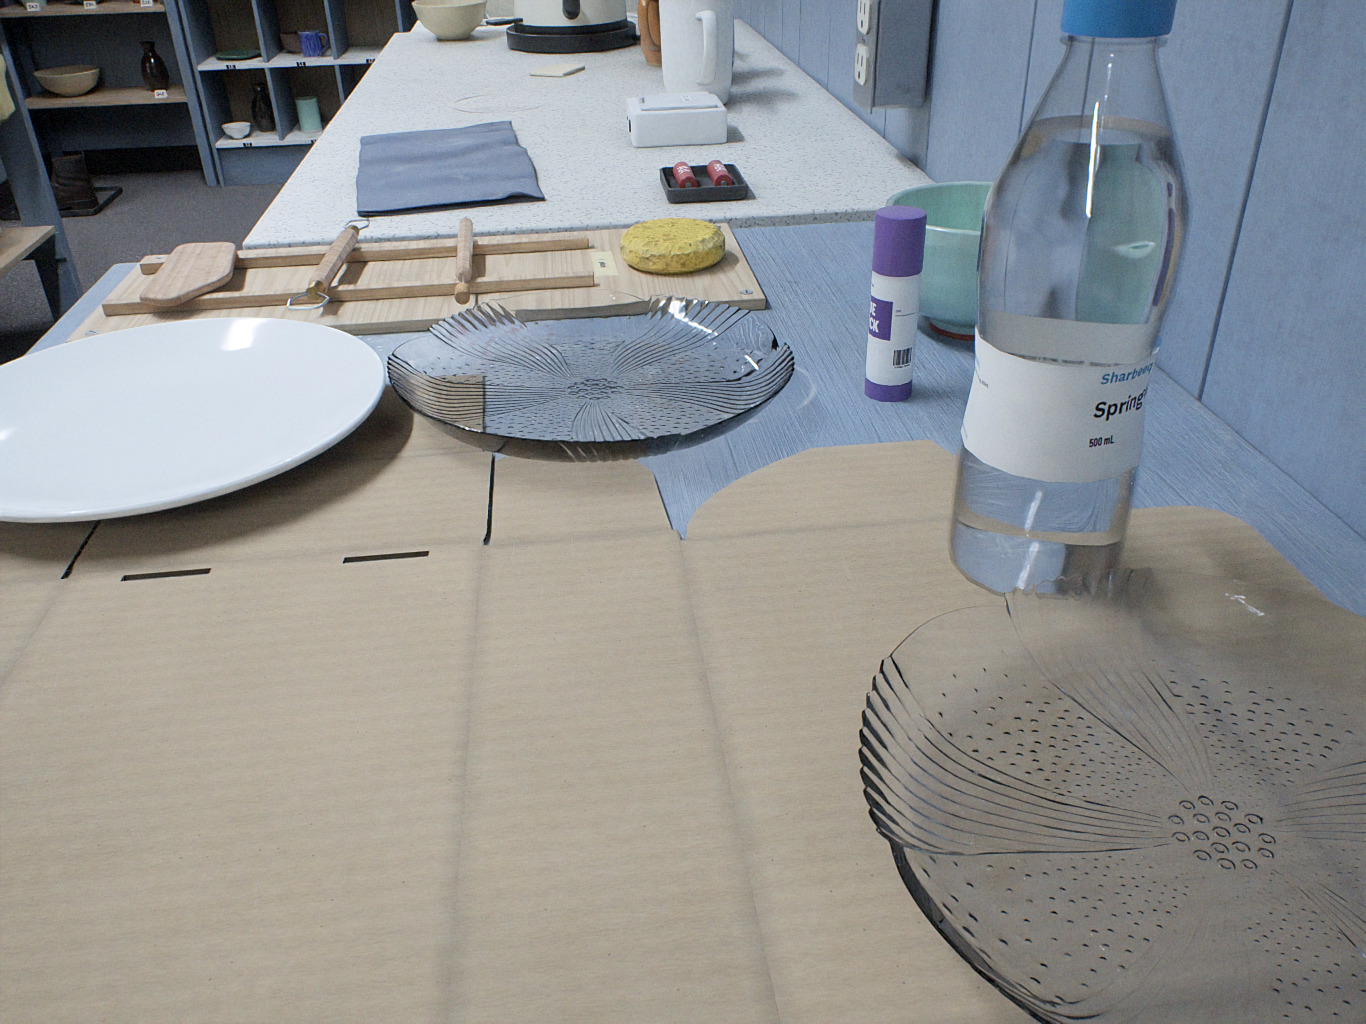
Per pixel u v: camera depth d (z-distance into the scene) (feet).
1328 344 1.516
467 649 1.289
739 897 0.978
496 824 1.057
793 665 1.250
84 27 14.560
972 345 2.042
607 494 1.586
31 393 1.829
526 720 1.181
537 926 0.956
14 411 1.784
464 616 1.344
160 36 14.713
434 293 2.248
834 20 3.982
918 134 3.159
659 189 3.002
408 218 2.821
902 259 1.723
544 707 1.198
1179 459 1.657
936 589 1.369
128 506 1.439
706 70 3.724
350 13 14.801
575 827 1.051
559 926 0.956
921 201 2.133
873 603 1.347
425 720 1.185
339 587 1.402
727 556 1.442
